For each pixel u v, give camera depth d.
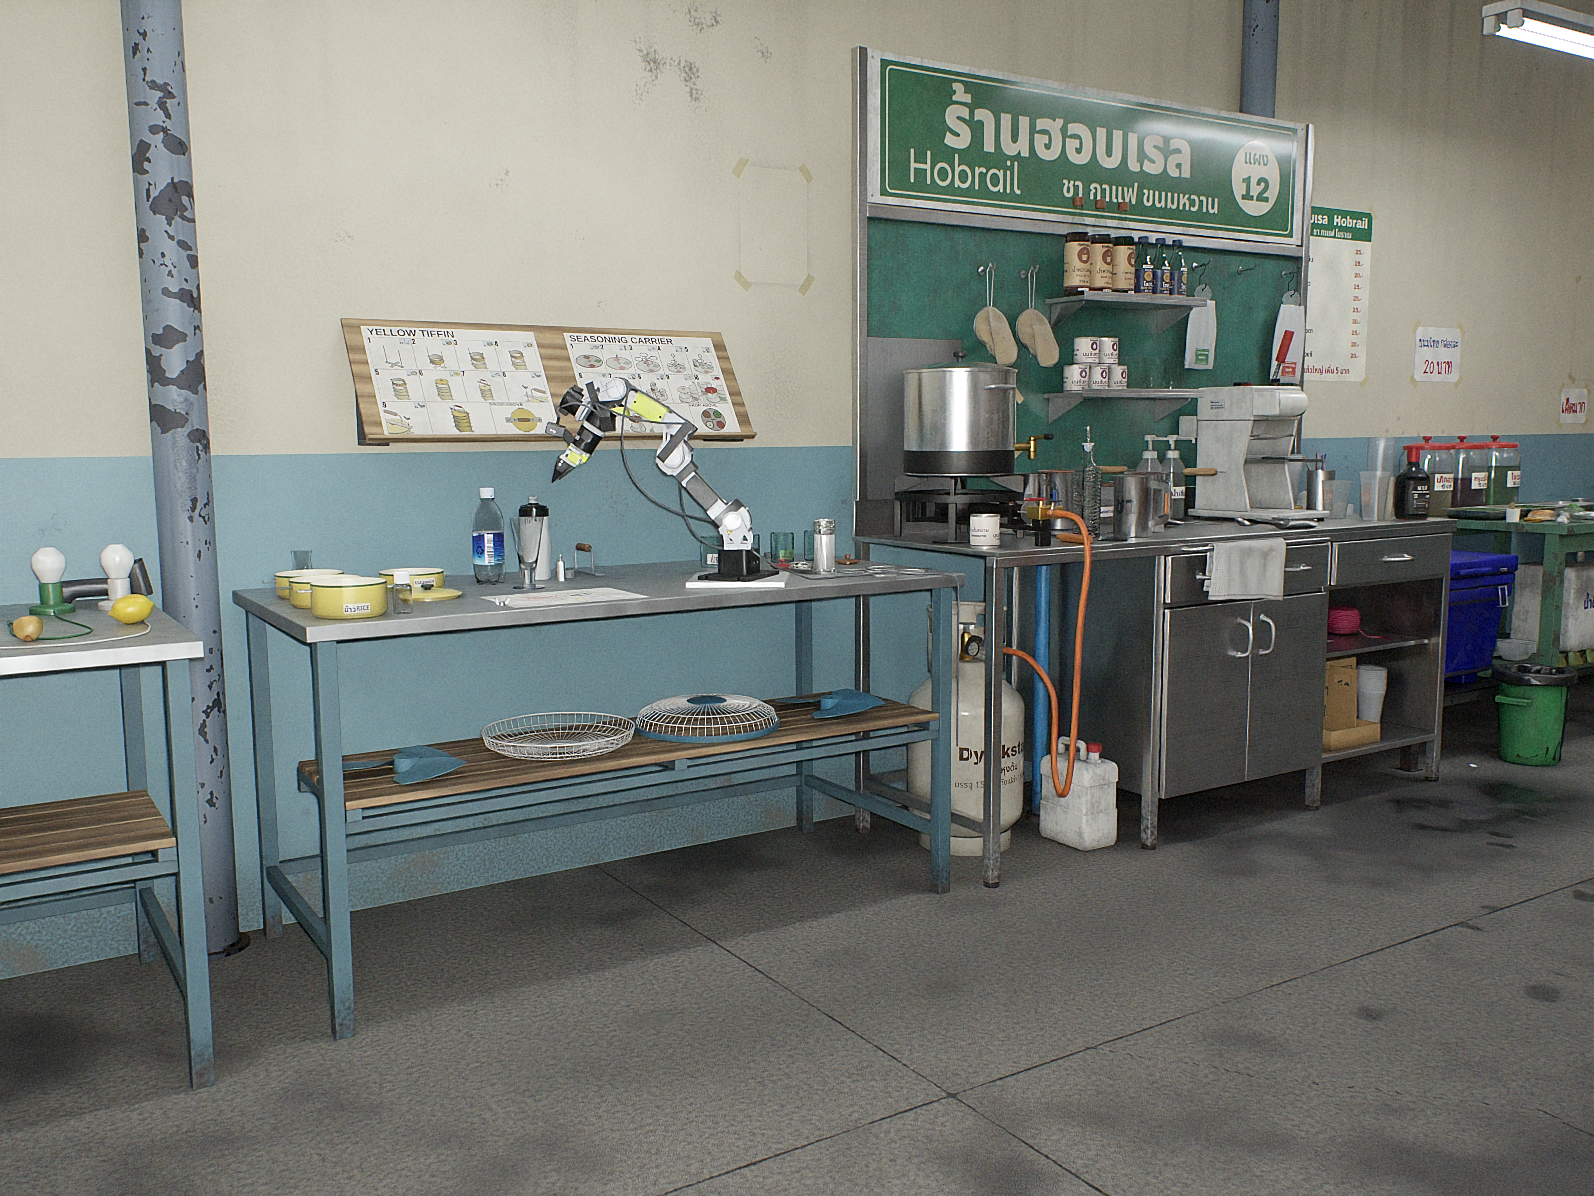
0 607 2.764
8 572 2.824
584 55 3.374
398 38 3.132
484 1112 2.311
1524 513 5.028
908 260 3.799
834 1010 2.702
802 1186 2.078
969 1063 2.474
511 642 3.430
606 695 3.588
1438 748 4.395
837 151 3.798
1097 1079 2.411
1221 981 2.832
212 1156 2.181
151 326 2.835
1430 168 5.239
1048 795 3.786
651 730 3.145
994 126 3.900
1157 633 3.637
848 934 3.105
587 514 3.505
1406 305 5.250
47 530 2.854
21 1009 2.744
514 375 3.262
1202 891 3.378
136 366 2.911
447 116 3.209
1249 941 3.050
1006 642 4.137
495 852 3.465
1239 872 3.520
